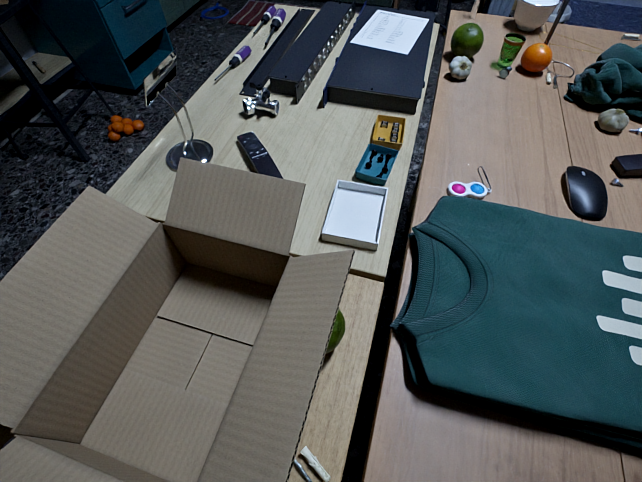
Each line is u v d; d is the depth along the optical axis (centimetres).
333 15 94.4
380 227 54.5
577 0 288.2
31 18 182.3
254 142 66.6
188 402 39.3
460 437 36.0
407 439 35.9
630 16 270.6
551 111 68.6
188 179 42.3
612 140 63.4
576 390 35.0
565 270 43.6
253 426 27.4
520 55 81.6
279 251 40.0
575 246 45.5
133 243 39.8
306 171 64.8
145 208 59.8
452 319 40.3
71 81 215.0
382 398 38.3
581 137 63.9
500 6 207.2
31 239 147.1
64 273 35.2
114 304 37.8
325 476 35.0
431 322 40.3
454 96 71.7
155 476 34.5
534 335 38.7
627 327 39.5
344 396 40.2
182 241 44.8
